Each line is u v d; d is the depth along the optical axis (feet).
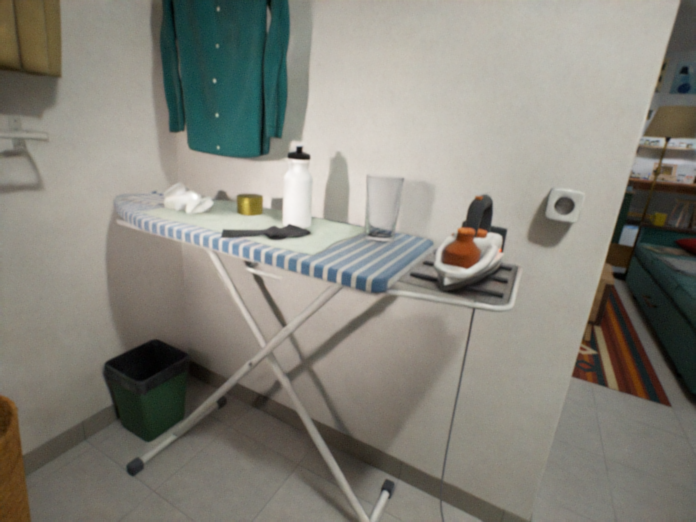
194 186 4.776
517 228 3.068
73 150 3.737
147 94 4.291
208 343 5.362
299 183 3.018
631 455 4.820
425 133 3.251
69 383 4.158
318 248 2.633
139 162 4.370
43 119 3.468
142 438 4.466
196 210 3.420
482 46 2.894
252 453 4.430
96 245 4.122
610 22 2.505
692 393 6.208
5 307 3.497
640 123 2.547
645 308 8.676
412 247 2.851
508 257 3.153
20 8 2.836
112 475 4.022
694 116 10.071
